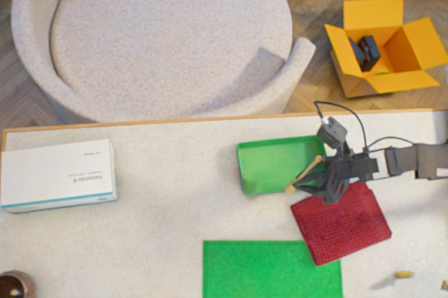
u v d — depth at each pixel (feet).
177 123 2.865
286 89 3.805
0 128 5.609
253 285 2.490
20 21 3.786
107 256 2.477
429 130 3.066
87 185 2.420
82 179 2.430
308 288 2.516
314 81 6.443
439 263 2.672
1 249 2.415
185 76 4.289
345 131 2.157
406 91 6.576
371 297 2.543
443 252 2.704
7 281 2.248
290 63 3.923
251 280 2.500
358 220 2.674
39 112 5.765
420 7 7.370
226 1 4.667
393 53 6.599
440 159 1.931
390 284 2.586
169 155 2.770
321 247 2.562
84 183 2.422
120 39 4.429
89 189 2.412
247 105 3.674
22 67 6.015
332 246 2.574
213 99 4.231
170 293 2.435
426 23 6.062
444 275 2.643
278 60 4.557
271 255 2.572
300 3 7.045
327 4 7.109
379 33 6.323
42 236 2.476
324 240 2.585
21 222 2.493
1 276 2.112
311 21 6.912
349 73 5.545
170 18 4.533
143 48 4.409
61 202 2.405
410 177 2.896
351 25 6.019
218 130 2.877
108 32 4.448
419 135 3.039
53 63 4.499
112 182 2.469
